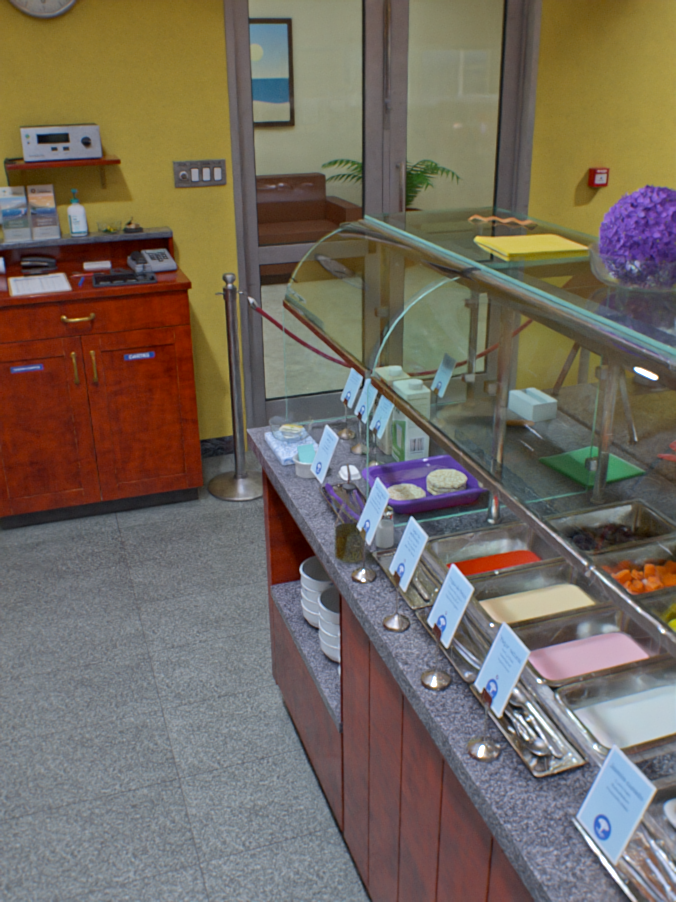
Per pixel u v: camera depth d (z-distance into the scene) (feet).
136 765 8.107
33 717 8.712
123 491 12.385
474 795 3.983
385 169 13.849
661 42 14.208
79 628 10.087
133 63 11.845
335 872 7.008
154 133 12.272
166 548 11.727
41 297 10.974
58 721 8.658
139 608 10.448
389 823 5.653
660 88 14.516
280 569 8.138
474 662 4.673
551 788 3.913
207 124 12.454
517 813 3.785
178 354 11.892
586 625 5.118
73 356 11.377
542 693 4.497
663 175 15.164
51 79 11.598
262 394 14.627
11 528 12.266
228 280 12.046
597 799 3.310
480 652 4.816
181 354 11.906
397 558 4.997
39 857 7.155
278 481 6.857
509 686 3.890
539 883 3.468
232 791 7.809
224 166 12.713
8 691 9.076
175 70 12.048
